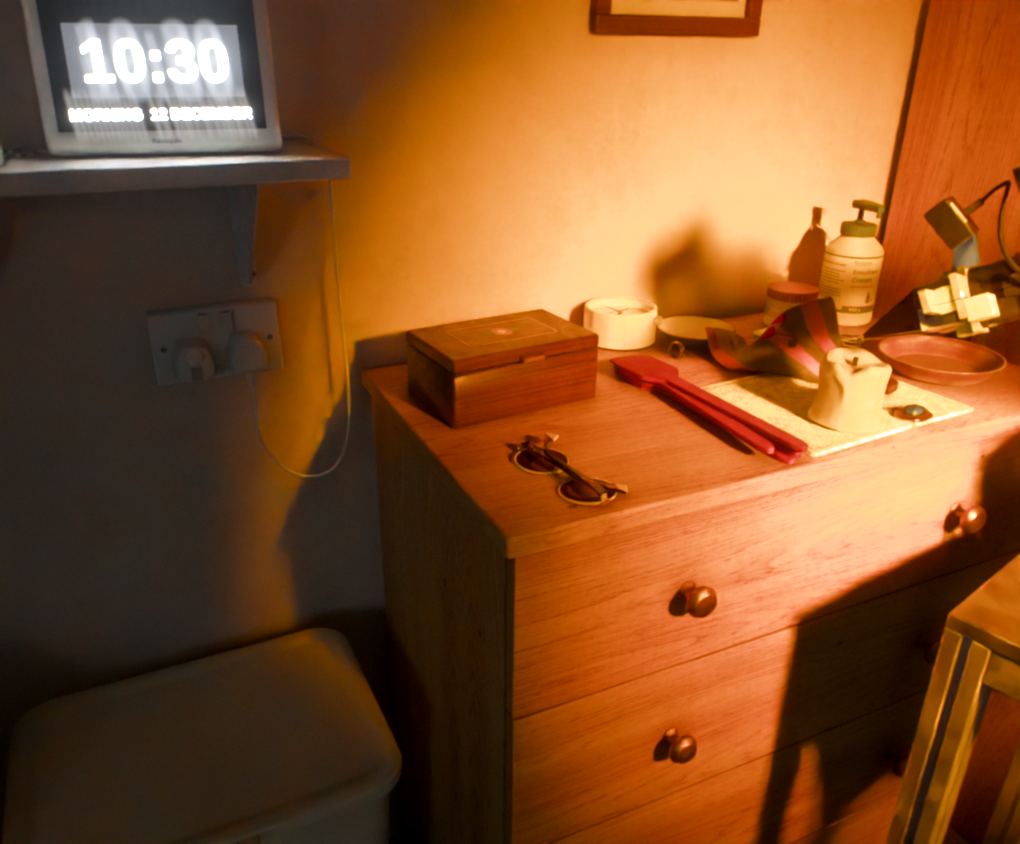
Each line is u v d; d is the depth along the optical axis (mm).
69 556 1013
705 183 1198
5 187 674
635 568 783
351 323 1052
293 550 1142
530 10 998
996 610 742
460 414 886
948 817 831
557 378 934
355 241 1015
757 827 1057
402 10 937
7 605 1004
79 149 754
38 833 842
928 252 1292
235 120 783
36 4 718
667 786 939
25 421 934
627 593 791
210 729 973
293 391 1054
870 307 1232
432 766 1118
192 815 863
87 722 983
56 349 919
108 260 907
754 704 950
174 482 1034
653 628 826
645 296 1229
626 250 1185
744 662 912
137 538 1041
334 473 1123
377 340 1076
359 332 1062
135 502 1023
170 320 935
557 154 1084
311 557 1158
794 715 994
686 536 795
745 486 786
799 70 1193
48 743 953
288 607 1173
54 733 967
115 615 1068
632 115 1108
